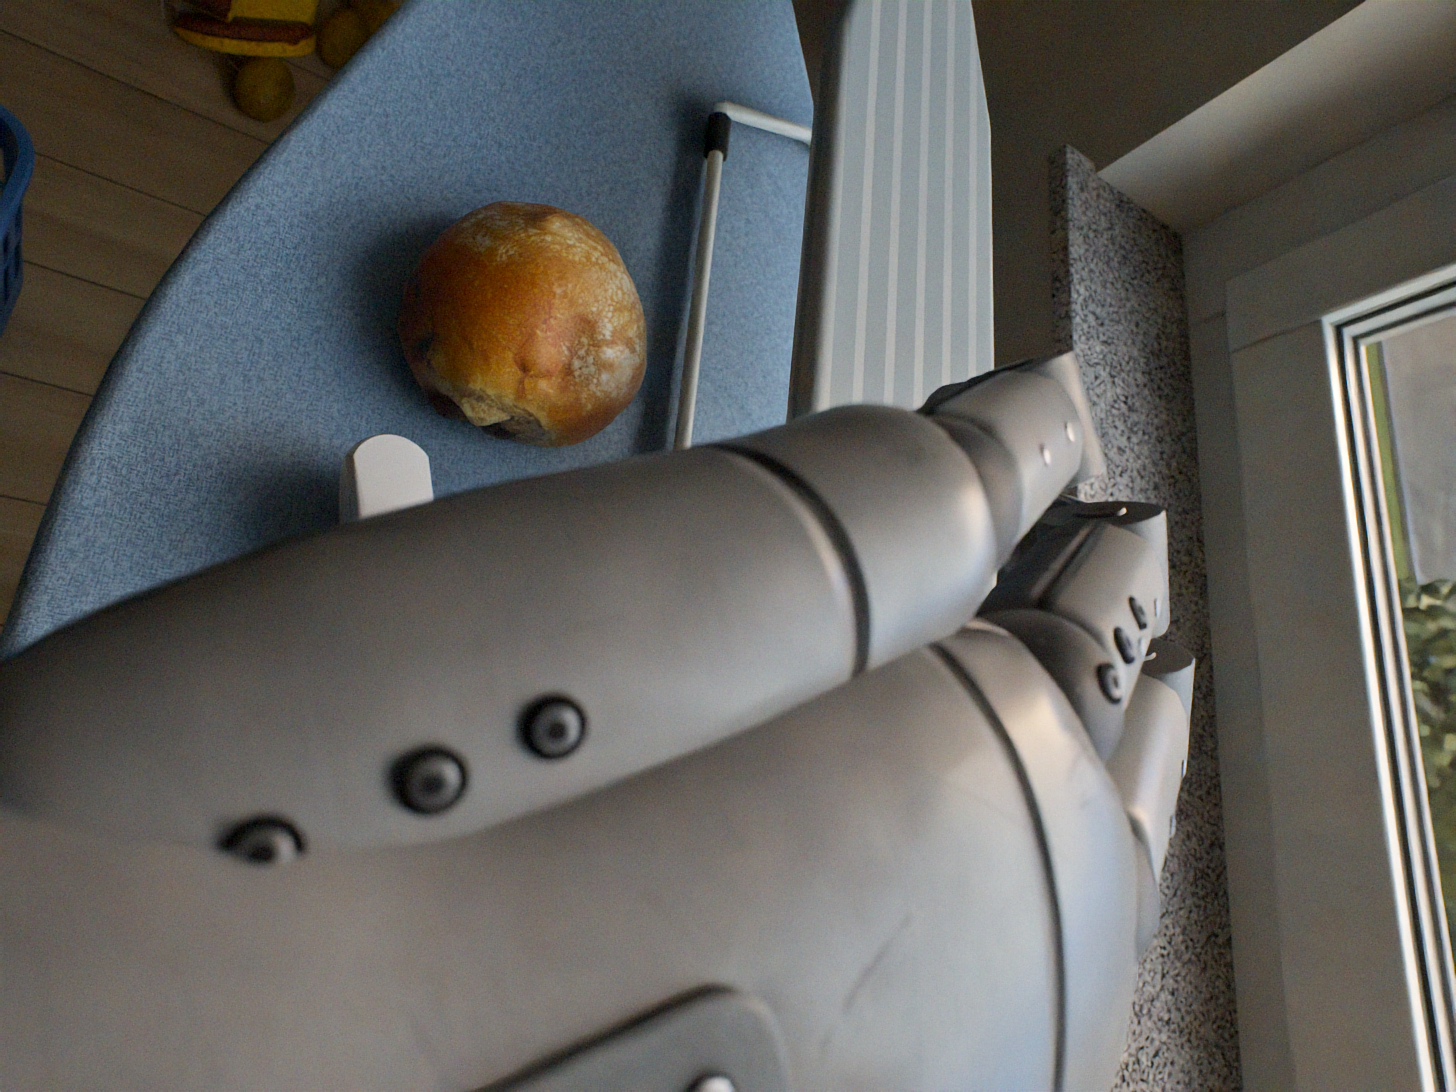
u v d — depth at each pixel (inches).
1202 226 31.13
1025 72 33.62
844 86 14.53
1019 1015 2.22
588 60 16.63
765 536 2.03
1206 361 29.78
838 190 13.91
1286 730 24.23
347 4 51.28
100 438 11.18
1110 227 29.11
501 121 15.33
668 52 17.79
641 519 1.97
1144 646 3.25
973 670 2.38
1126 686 2.99
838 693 2.16
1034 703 2.43
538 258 12.41
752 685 1.99
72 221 41.50
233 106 46.58
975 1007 2.11
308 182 13.27
